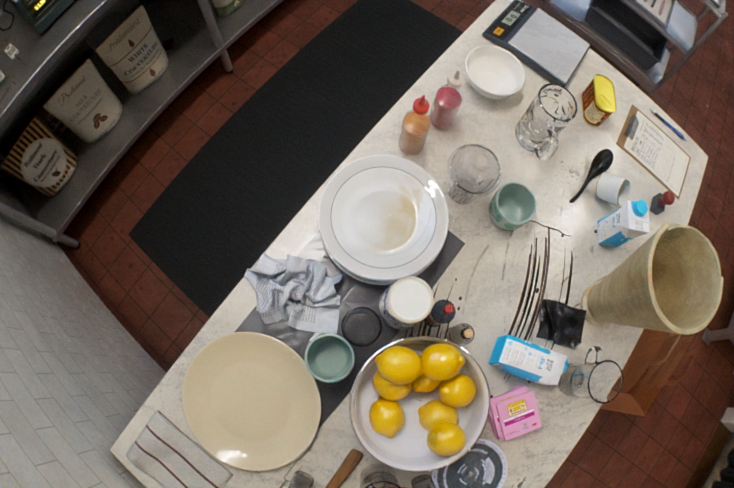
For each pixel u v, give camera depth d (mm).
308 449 761
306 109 1934
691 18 1603
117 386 1083
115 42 1424
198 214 1799
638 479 1523
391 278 776
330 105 1941
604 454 1566
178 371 790
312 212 878
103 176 1629
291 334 816
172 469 729
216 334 812
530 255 866
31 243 1348
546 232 880
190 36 1792
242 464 730
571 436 770
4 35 1026
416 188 835
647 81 1865
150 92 1712
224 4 1739
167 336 1669
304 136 1898
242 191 1829
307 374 776
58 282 1321
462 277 852
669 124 957
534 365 745
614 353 815
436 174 905
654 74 1864
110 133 1660
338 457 758
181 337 1671
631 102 978
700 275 590
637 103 979
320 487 741
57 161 1476
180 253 1754
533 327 829
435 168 908
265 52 2021
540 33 976
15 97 954
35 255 1302
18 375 680
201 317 1695
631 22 1949
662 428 1587
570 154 929
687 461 1531
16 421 555
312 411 762
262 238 1779
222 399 771
